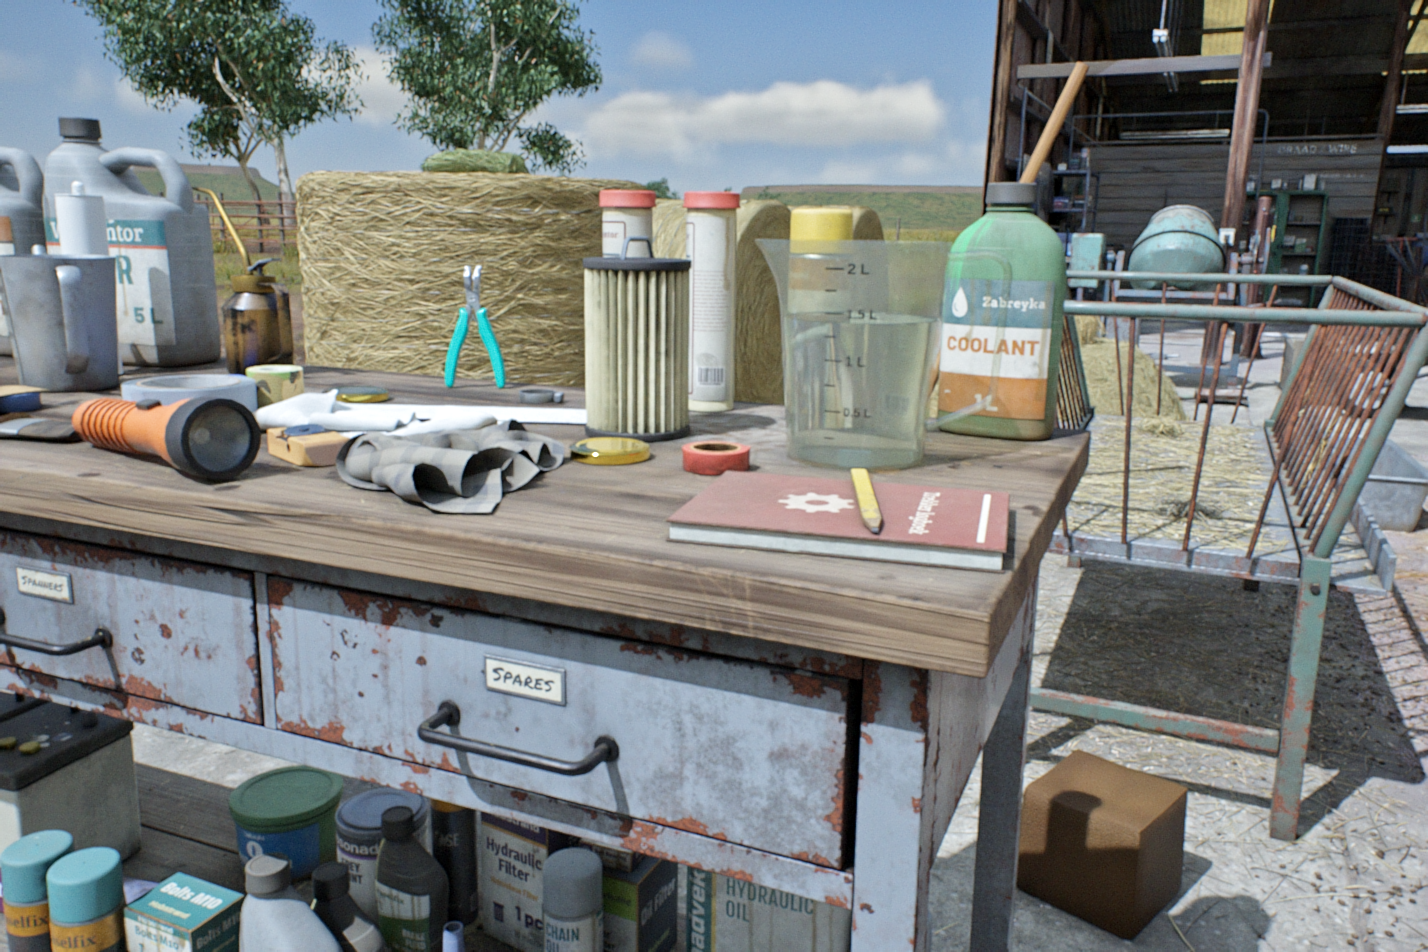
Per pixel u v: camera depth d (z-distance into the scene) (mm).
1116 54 15919
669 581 660
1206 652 2829
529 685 762
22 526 952
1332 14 14148
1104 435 3052
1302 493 2292
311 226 3507
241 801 1462
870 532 676
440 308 3366
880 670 657
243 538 797
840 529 682
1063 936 1694
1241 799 2111
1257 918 1753
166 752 2229
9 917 1141
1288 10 14118
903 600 603
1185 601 3219
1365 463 1815
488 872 1332
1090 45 15012
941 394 1085
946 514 722
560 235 3439
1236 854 1927
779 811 702
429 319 3375
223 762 2189
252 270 1390
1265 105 17251
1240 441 2982
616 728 741
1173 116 18076
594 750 735
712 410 1186
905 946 686
